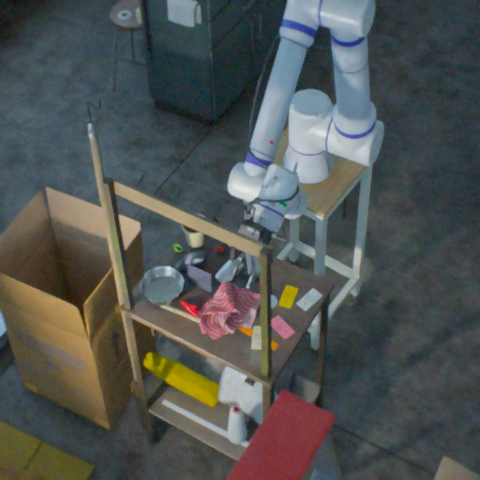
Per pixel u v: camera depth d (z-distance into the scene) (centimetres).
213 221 237.9
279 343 275.1
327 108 310.9
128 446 343.8
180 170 452.6
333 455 216.1
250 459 199.6
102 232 335.5
